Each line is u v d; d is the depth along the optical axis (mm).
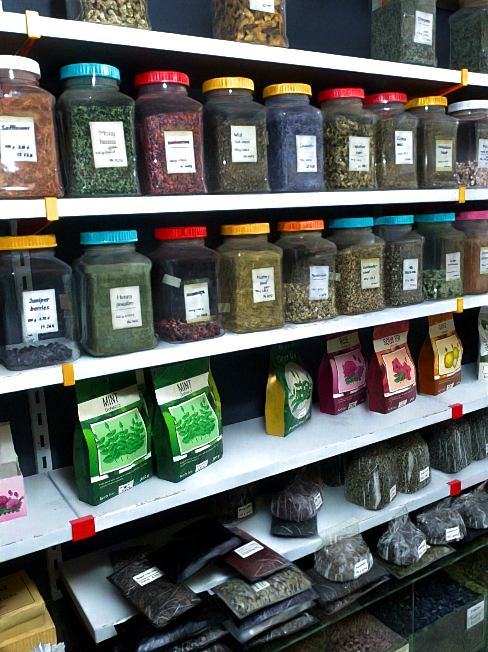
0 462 1155
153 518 1503
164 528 1484
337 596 1283
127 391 1216
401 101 1391
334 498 1598
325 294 1333
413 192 1422
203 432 1269
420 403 1651
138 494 1181
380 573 1339
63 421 1348
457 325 2034
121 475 1173
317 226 1308
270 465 1298
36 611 1146
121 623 1136
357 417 1562
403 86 1465
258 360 1612
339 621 1504
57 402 1335
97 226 1332
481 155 1545
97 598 1220
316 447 1376
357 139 1319
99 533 1430
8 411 1281
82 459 1148
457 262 1552
